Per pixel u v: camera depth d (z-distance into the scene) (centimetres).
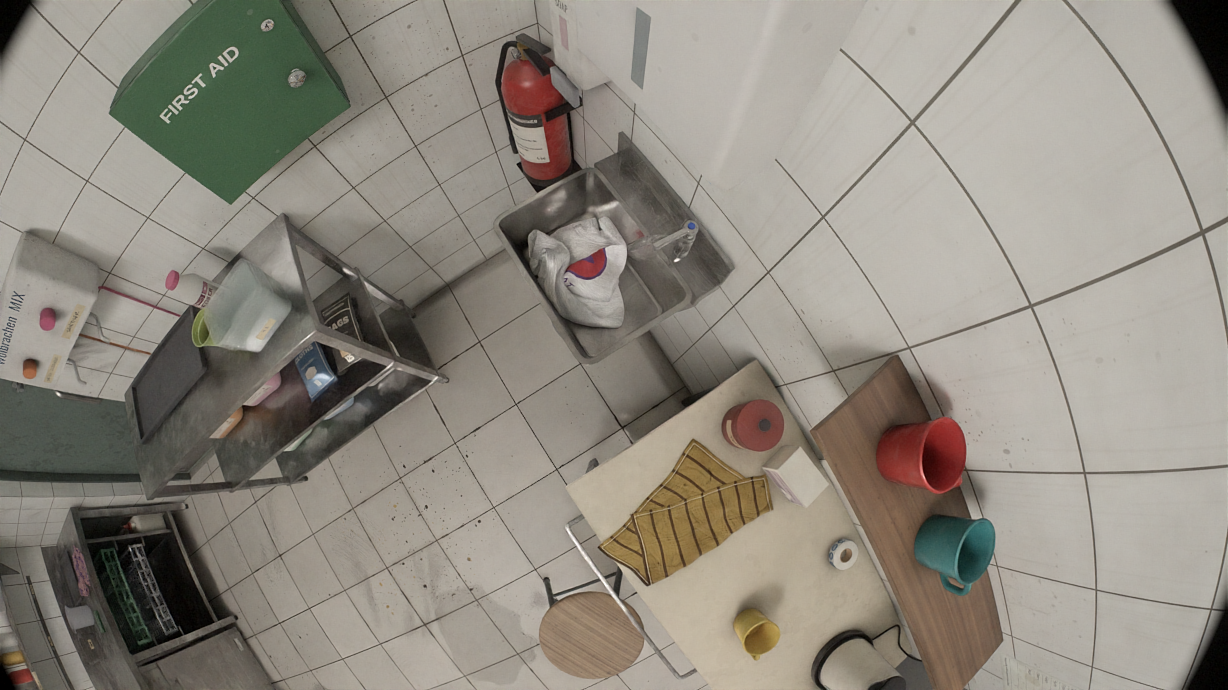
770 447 72.7
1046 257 19.4
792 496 76.5
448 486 155.1
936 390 40.8
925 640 37.5
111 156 30.3
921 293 36.6
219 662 105.2
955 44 16.8
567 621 103.9
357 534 150.5
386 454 157.0
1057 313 20.2
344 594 145.0
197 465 153.1
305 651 137.6
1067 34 7.5
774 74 26.6
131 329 61.4
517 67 76.0
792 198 48.8
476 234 149.3
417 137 90.3
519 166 118.7
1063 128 12.4
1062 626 22.5
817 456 84.5
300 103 49.9
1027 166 17.4
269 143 51.9
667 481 82.5
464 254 156.6
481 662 141.3
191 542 144.5
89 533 83.1
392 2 52.0
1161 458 9.9
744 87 27.9
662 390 162.0
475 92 88.0
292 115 50.8
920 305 37.6
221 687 95.0
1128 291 12.0
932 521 39.2
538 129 91.3
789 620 76.5
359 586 146.1
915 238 33.6
